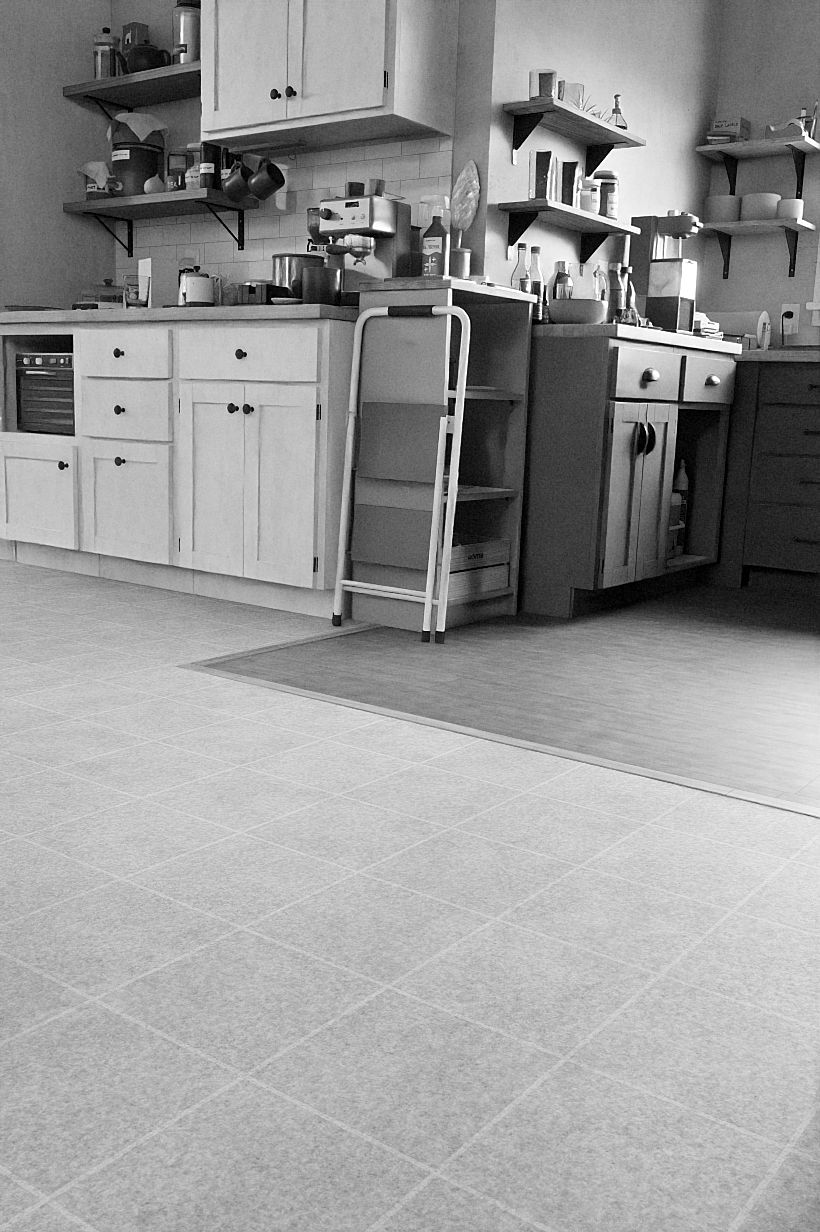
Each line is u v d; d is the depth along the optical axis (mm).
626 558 3705
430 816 1859
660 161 4466
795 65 4599
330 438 3327
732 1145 1053
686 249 4761
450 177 3620
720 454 4273
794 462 4204
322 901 1531
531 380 3610
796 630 3581
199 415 3589
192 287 3566
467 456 3676
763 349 4662
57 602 3595
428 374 3206
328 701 2530
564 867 1673
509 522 3615
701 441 4333
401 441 3224
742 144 4542
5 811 1813
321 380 3299
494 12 3469
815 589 4312
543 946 1426
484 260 3598
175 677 2704
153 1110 1073
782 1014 1286
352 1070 1148
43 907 1483
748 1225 950
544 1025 1245
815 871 1692
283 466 3410
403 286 3209
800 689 2812
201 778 2002
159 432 3694
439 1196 971
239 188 3870
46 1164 993
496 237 3634
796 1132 1075
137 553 3830
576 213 3654
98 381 3836
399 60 3344
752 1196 985
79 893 1528
